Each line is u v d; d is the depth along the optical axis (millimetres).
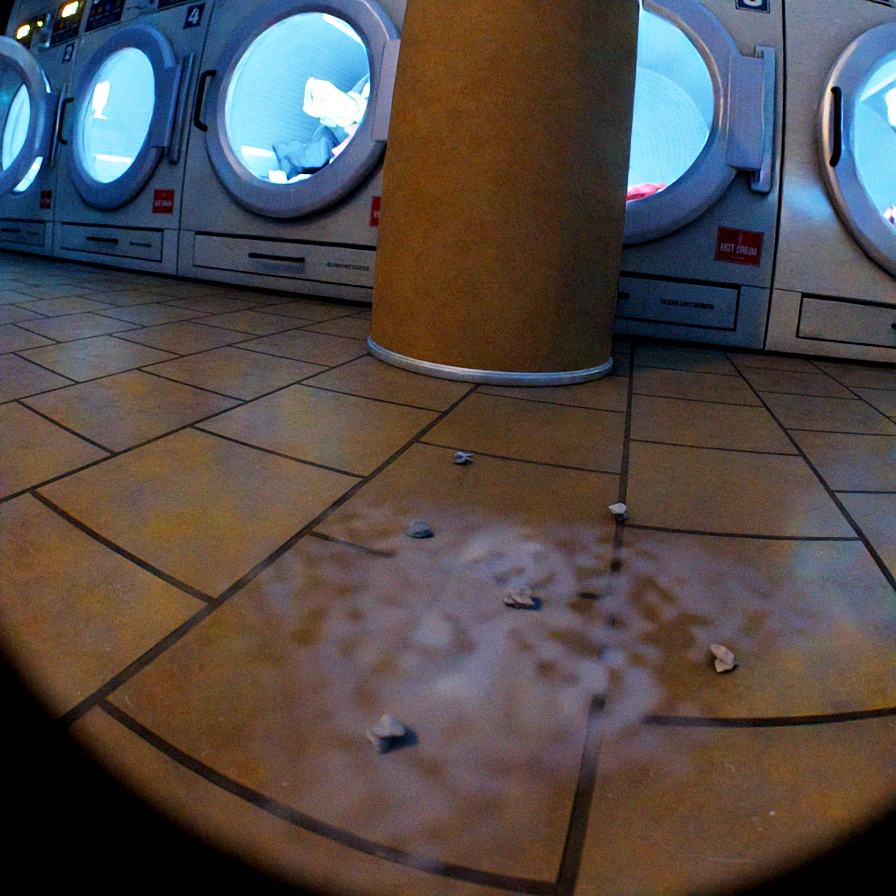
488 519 397
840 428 669
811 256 1166
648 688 222
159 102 1420
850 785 138
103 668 161
